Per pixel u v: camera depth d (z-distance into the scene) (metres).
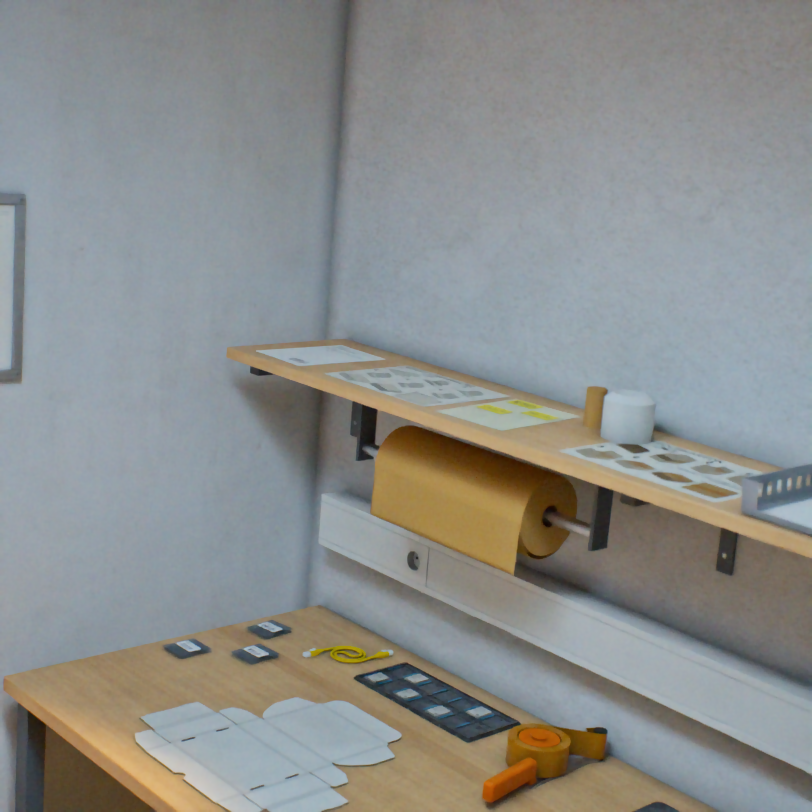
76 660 2.771
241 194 2.858
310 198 2.974
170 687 2.687
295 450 3.094
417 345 2.865
